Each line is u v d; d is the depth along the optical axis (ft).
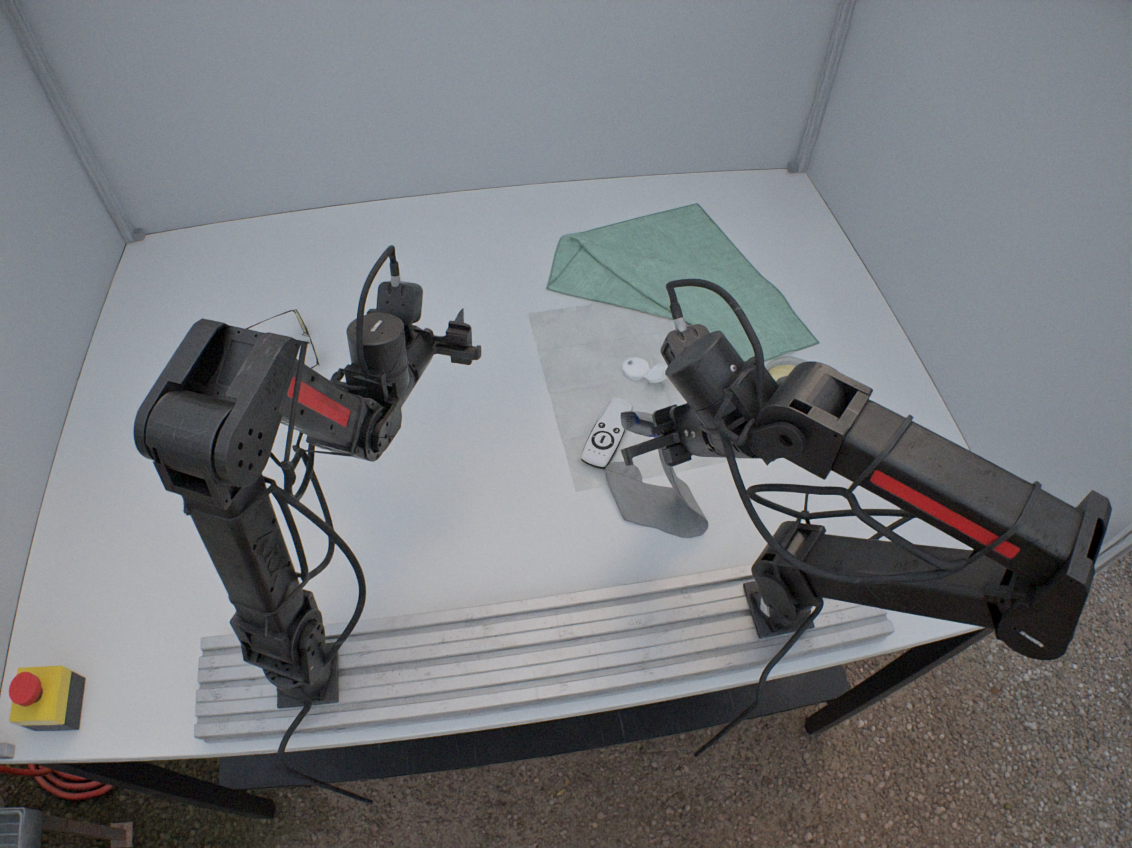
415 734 2.406
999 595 1.585
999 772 4.890
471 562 2.808
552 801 4.859
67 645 2.524
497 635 2.502
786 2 3.489
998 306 2.825
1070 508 1.443
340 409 2.063
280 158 3.822
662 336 3.543
